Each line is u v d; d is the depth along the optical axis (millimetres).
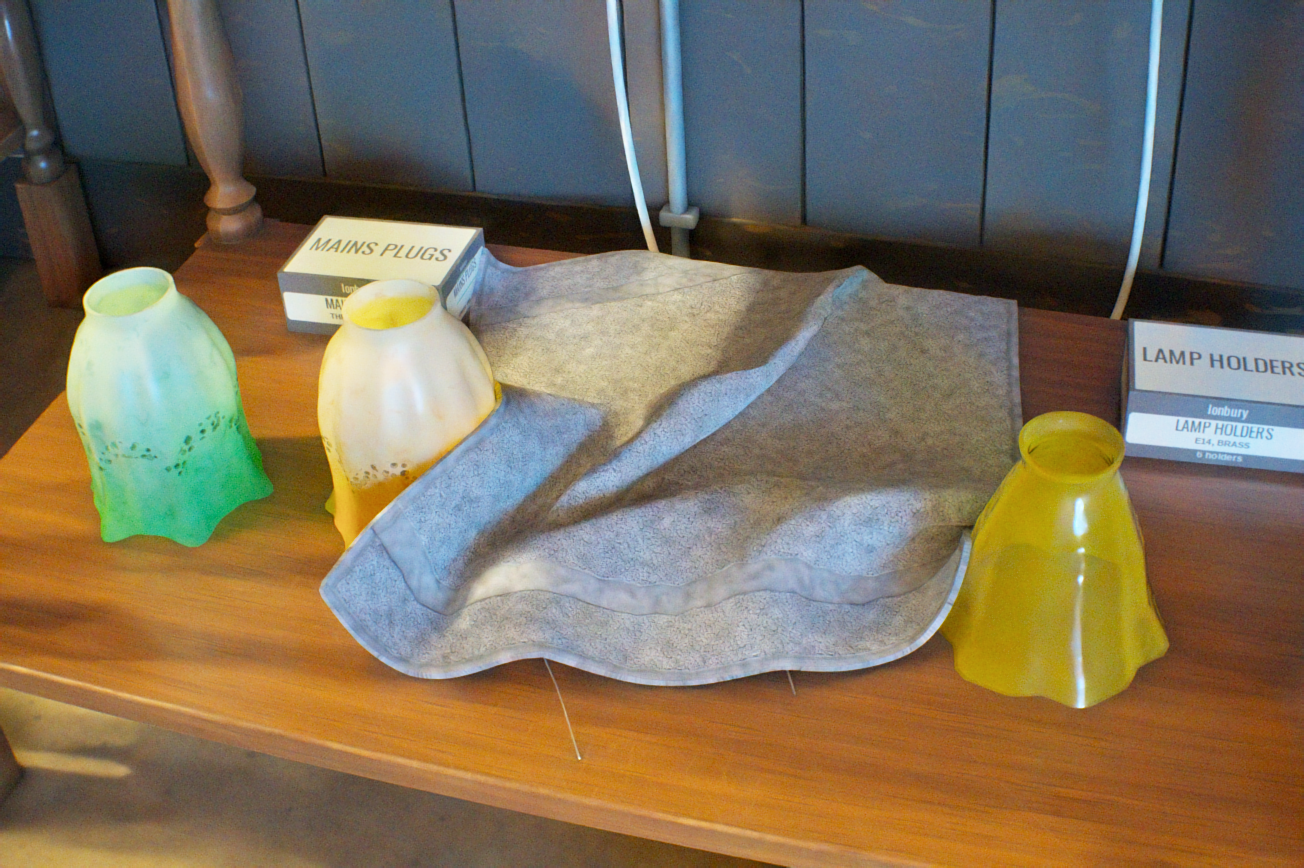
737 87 1329
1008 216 1325
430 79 1409
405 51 1399
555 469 1033
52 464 1096
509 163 1437
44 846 1047
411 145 1456
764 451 1062
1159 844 797
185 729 916
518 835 1046
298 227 1337
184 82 1238
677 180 1378
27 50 1433
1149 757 843
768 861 829
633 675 903
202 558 1011
